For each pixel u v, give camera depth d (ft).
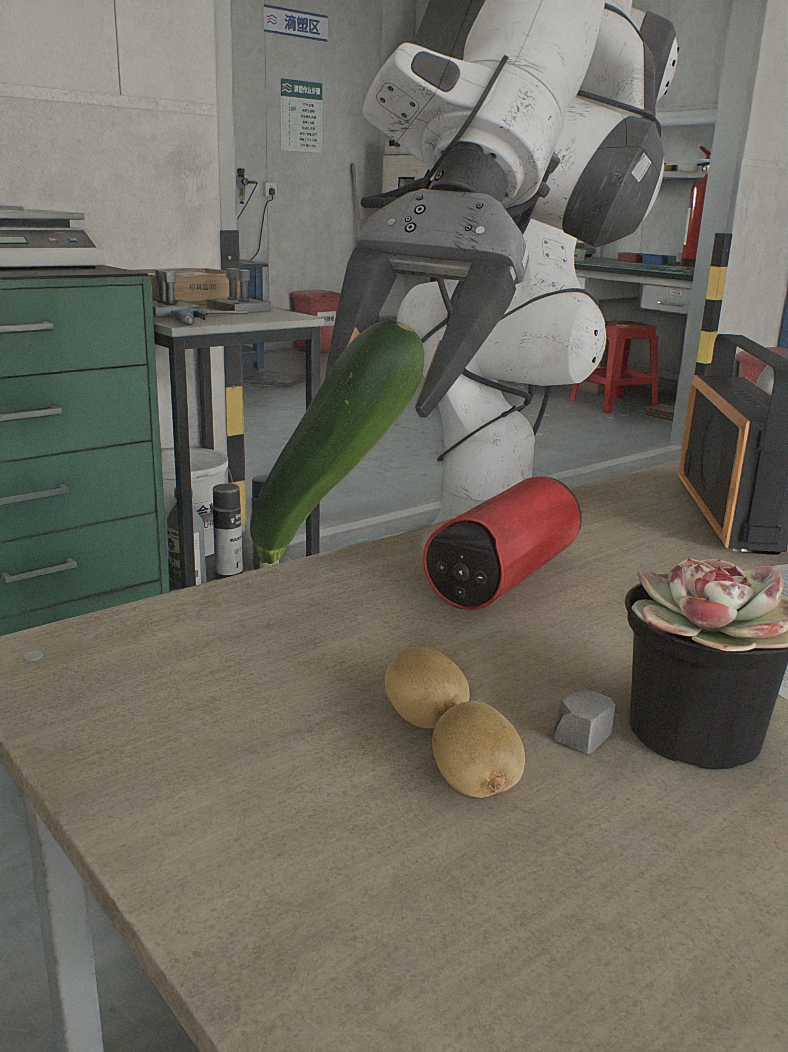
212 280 7.042
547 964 1.262
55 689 1.907
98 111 6.886
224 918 1.322
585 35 2.035
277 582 2.470
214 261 7.850
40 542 5.858
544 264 3.287
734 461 2.722
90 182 6.997
